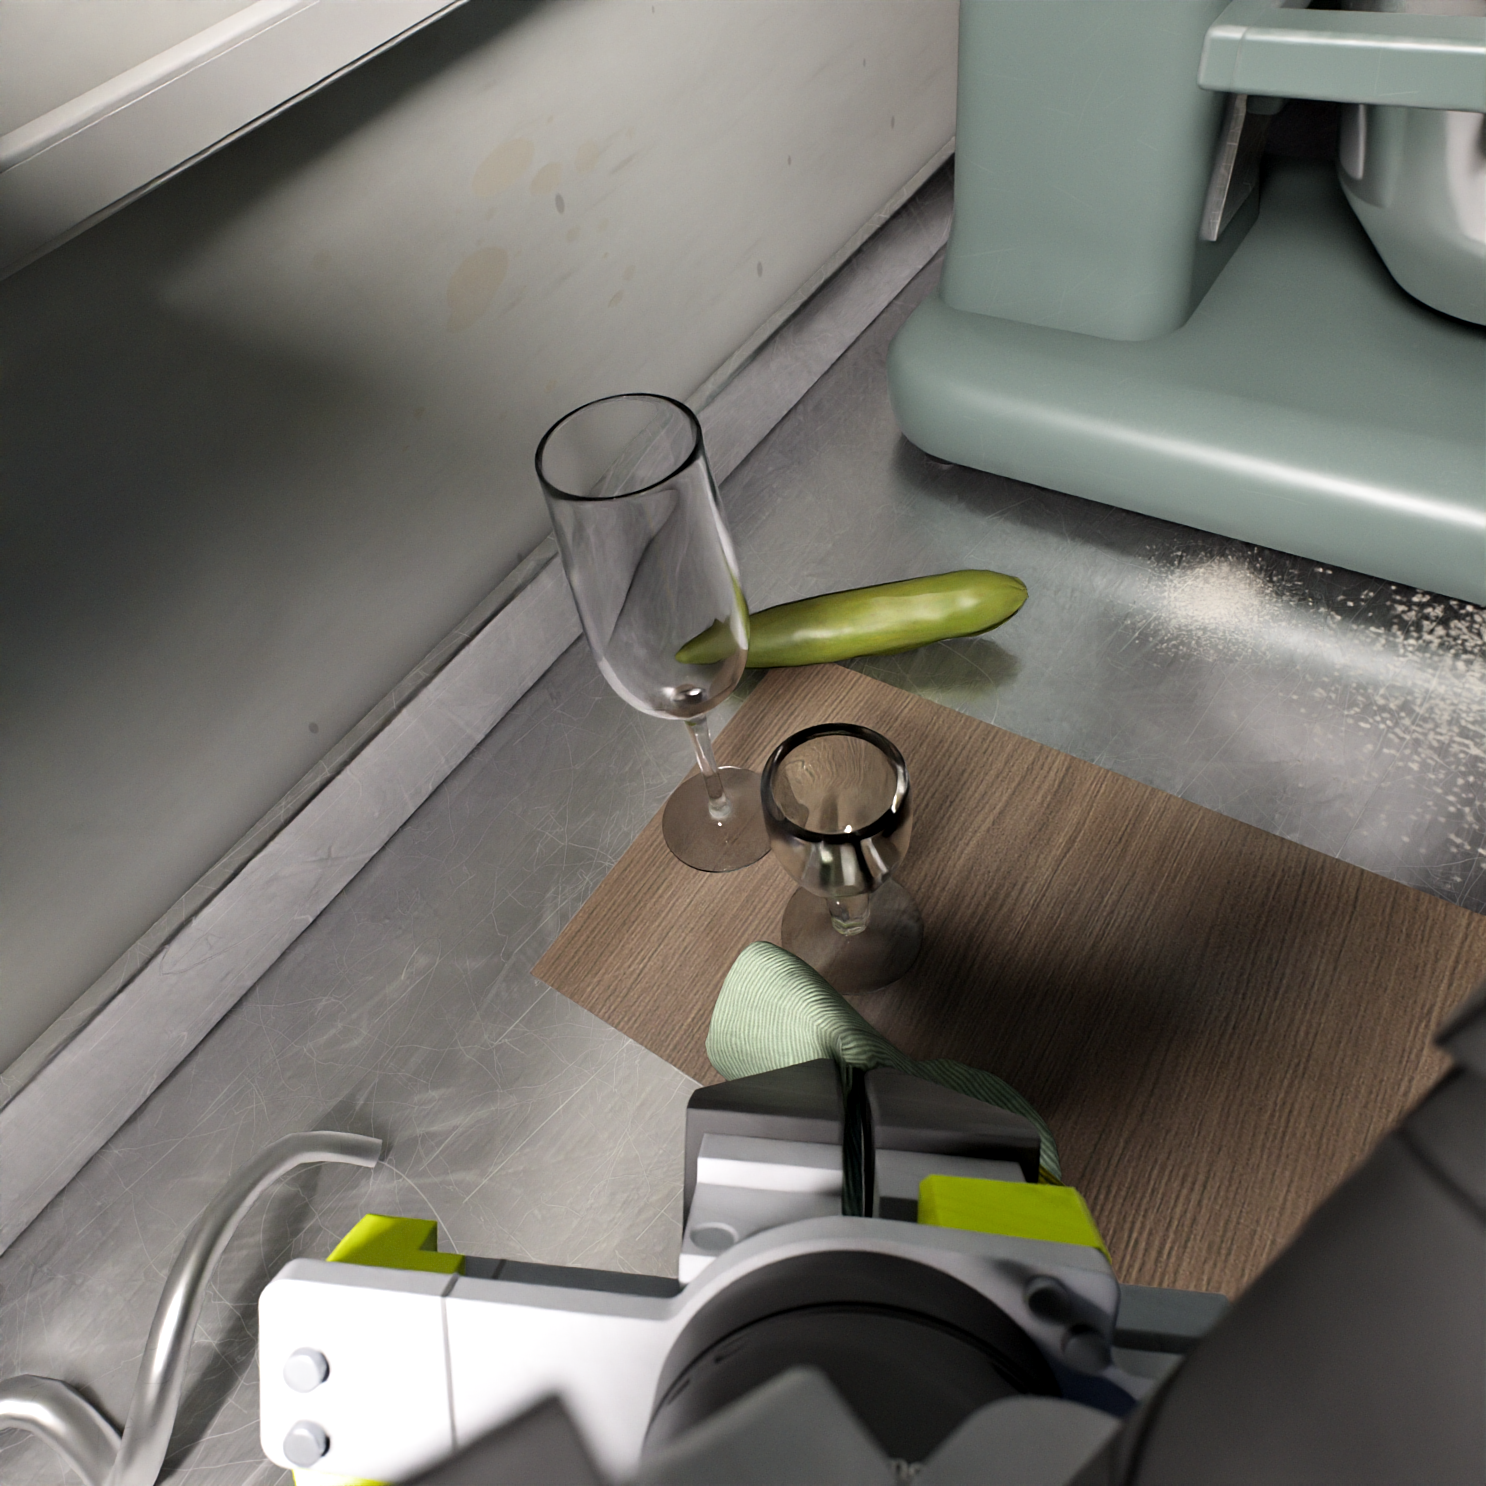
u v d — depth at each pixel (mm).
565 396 512
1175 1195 355
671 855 473
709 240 559
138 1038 425
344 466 421
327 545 429
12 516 326
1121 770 463
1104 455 519
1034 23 467
